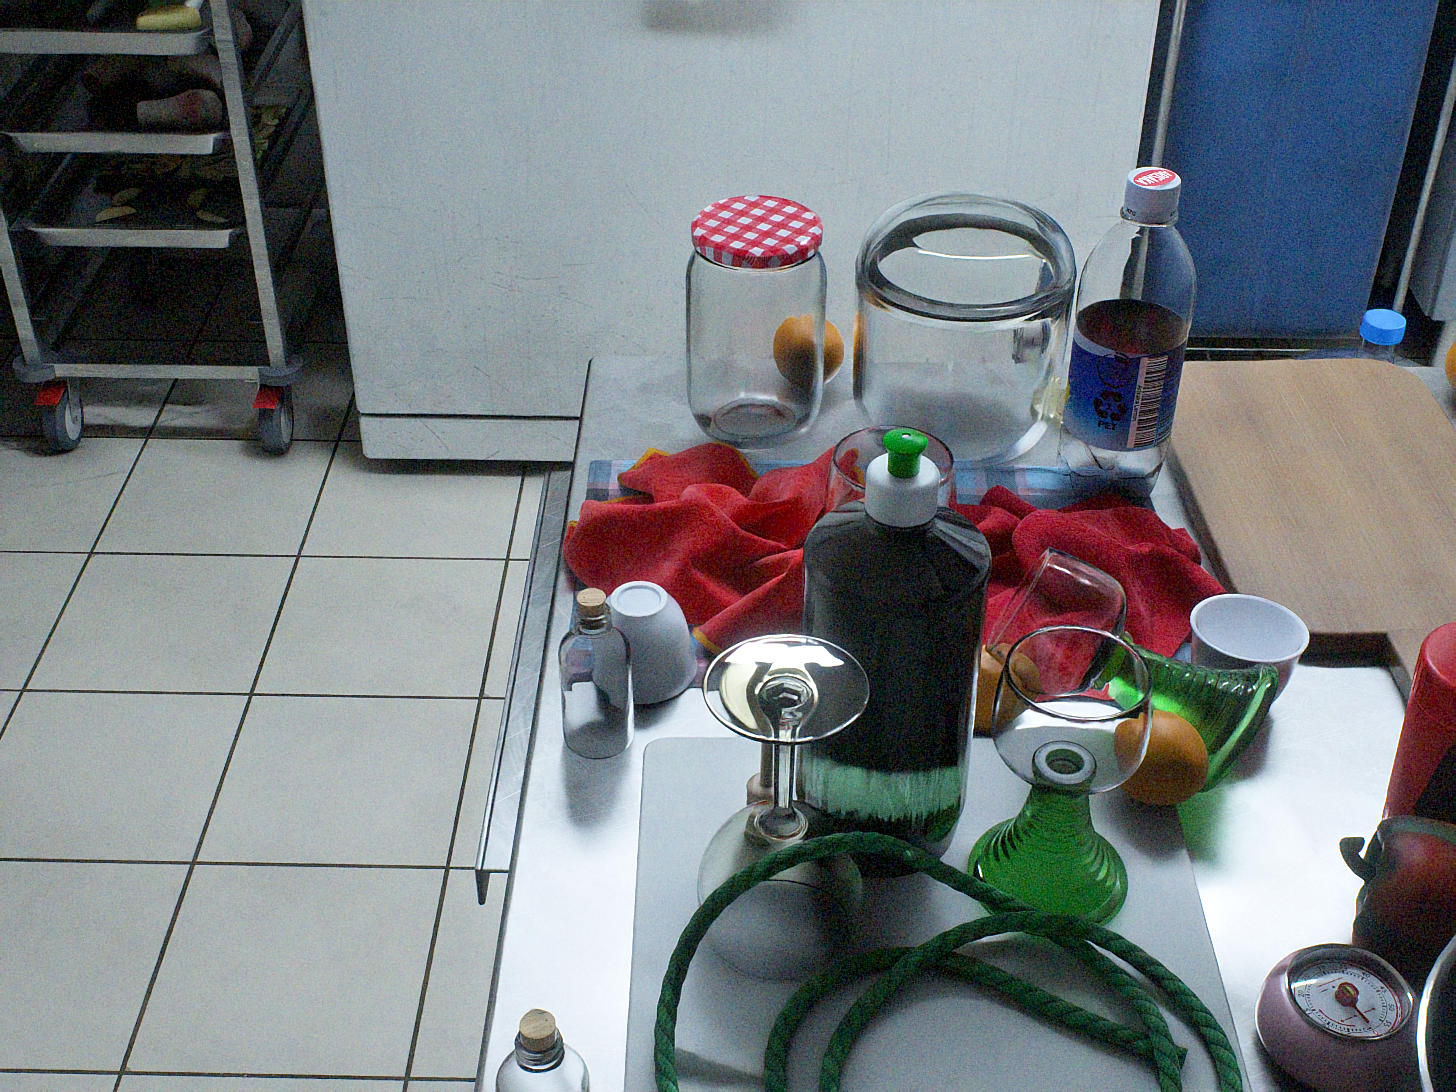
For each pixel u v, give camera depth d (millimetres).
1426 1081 724
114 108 2735
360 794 2278
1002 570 1151
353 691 2431
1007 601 1105
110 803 2264
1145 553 1117
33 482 2812
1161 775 938
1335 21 2595
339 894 2147
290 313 3227
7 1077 1941
